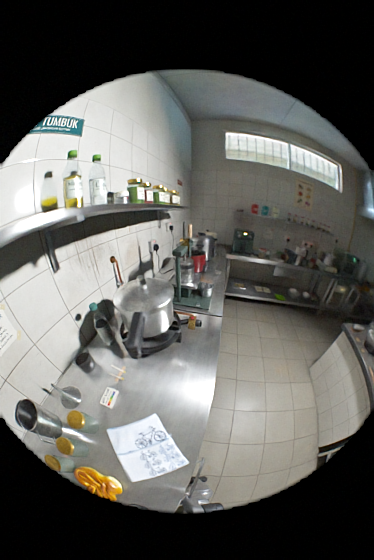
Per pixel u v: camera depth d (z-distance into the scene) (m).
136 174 0.672
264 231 1.922
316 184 1.190
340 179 0.897
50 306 0.368
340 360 0.639
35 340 0.298
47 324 0.355
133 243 0.835
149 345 0.581
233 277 2.496
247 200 1.754
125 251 0.774
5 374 0.139
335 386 0.570
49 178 0.232
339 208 1.187
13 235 0.107
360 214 0.907
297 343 1.381
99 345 0.557
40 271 0.315
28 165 0.124
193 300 0.852
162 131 0.723
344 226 1.290
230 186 1.712
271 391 0.958
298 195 1.427
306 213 1.522
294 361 1.180
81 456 0.146
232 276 2.491
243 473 0.367
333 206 1.233
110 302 0.712
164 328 0.509
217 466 0.467
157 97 0.401
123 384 0.418
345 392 0.421
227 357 1.339
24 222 0.121
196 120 1.164
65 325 0.438
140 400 0.375
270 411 0.797
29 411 0.152
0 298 0.171
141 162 0.670
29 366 0.252
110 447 0.214
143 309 0.415
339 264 1.358
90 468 0.115
